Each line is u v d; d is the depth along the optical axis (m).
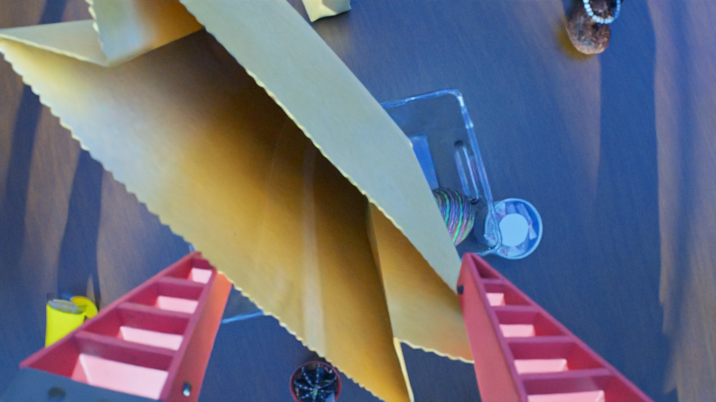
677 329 0.638
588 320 0.636
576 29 0.625
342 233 0.285
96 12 0.110
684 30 0.672
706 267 0.646
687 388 0.632
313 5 0.602
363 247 0.299
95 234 0.628
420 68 0.653
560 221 0.644
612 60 0.663
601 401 0.116
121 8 0.127
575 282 0.639
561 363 0.131
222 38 0.139
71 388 0.090
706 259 0.647
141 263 0.627
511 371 0.114
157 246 0.630
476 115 0.651
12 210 0.626
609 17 0.623
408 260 0.212
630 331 0.636
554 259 0.641
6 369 0.609
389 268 0.198
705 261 0.646
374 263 0.292
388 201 0.176
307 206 0.267
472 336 0.149
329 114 0.190
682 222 0.649
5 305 0.616
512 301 0.151
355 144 0.197
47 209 0.628
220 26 0.146
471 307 0.155
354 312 0.205
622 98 0.659
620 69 0.662
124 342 0.108
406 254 0.217
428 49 0.656
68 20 0.648
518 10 0.664
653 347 0.635
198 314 0.123
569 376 0.112
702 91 0.665
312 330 0.161
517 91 0.655
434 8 0.660
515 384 0.110
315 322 0.167
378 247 0.213
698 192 0.653
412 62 0.654
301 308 0.168
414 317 0.169
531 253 0.641
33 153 0.633
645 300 0.640
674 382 0.632
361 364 0.171
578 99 0.657
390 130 0.330
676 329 0.638
